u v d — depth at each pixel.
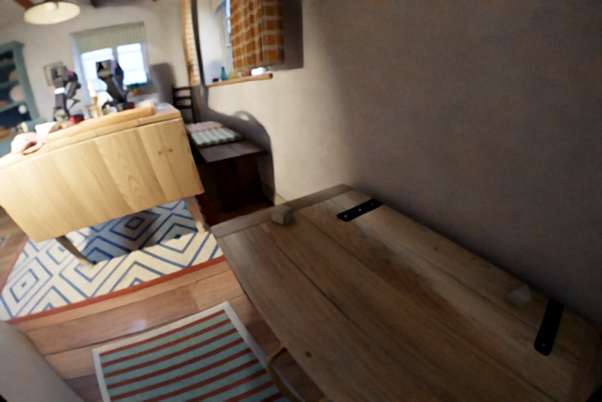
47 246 0.886
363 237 0.450
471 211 0.386
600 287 0.150
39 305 0.524
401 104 0.436
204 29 1.483
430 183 0.456
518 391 0.107
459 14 0.229
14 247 0.818
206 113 2.213
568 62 0.136
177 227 1.139
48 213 0.545
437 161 0.420
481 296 0.277
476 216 0.379
